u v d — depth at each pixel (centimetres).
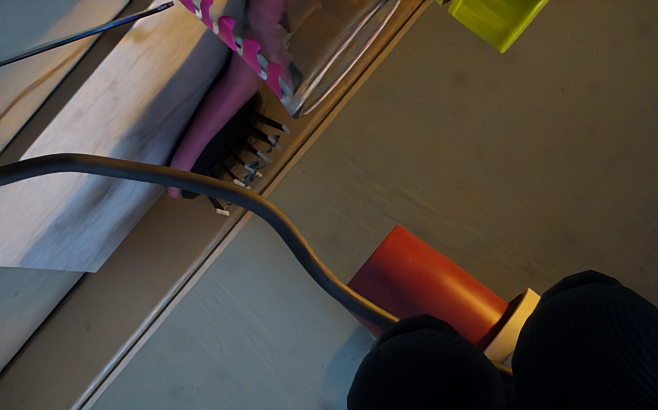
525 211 80.8
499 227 80.7
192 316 80.4
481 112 81.2
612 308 11.5
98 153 57.2
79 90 48.0
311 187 80.9
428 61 81.4
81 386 78.5
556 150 81.0
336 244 80.7
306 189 80.9
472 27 37.1
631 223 80.7
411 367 12.5
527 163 81.0
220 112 67.3
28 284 68.0
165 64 56.0
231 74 65.6
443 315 69.4
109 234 72.7
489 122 81.1
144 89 56.0
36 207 54.6
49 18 42.2
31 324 76.4
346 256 80.6
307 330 80.3
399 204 80.8
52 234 60.7
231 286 80.5
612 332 11.3
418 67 81.4
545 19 81.6
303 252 47.2
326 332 80.3
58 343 78.7
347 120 81.2
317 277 47.5
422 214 80.8
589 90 81.3
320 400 80.0
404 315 69.6
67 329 78.8
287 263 80.6
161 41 52.8
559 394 11.3
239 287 80.5
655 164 80.9
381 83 81.3
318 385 80.1
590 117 81.1
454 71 81.4
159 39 52.3
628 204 80.8
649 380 11.2
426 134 81.1
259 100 70.6
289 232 47.0
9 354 77.2
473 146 81.0
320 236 80.7
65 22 43.8
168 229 79.1
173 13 51.3
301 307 80.4
